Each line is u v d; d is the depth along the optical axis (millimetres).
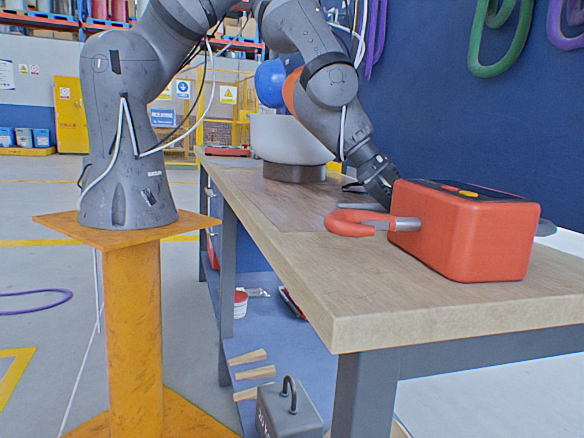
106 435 1250
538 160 697
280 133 1076
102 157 888
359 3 1346
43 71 8407
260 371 1281
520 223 460
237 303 1605
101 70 813
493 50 790
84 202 921
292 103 769
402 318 391
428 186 540
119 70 820
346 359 425
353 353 408
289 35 739
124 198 898
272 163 1159
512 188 750
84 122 8454
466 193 480
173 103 9313
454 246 463
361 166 764
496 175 786
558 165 661
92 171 909
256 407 1053
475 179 840
